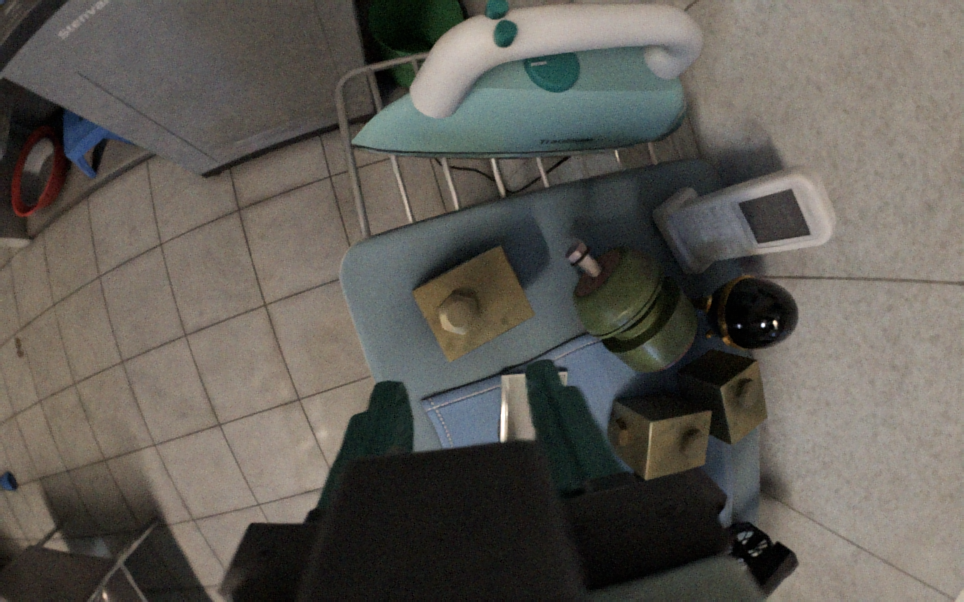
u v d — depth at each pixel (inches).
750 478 15.55
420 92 8.77
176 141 26.02
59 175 28.68
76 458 34.68
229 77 21.88
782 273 12.91
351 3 19.86
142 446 37.68
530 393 5.01
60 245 32.42
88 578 21.58
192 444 39.42
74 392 34.47
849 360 10.58
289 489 42.58
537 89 9.59
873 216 8.34
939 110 4.68
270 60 22.35
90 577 21.91
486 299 9.57
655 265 10.24
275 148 37.60
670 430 11.04
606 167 23.00
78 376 34.60
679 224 12.52
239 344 40.10
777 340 10.04
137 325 36.74
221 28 16.59
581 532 2.40
